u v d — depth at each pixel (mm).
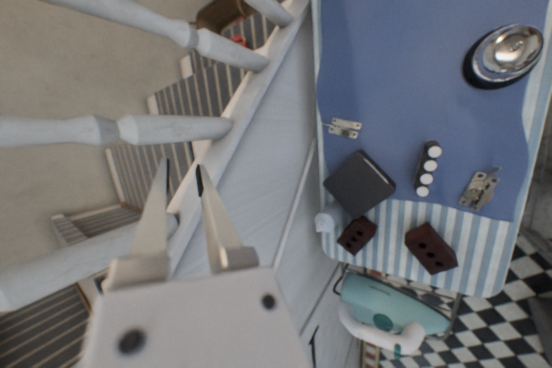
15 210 604
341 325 945
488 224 323
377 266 454
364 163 366
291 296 461
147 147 535
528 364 1018
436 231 369
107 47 770
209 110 665
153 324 54
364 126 393
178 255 207
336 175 404
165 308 58
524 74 254
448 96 309
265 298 74
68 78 685
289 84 392
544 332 844
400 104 350
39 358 408
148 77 906
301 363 63
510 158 288
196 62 942
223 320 63
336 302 830
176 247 205
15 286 125
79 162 727
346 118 408
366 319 438
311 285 563
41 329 481
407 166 368
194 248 236
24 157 613
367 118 386
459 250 355
